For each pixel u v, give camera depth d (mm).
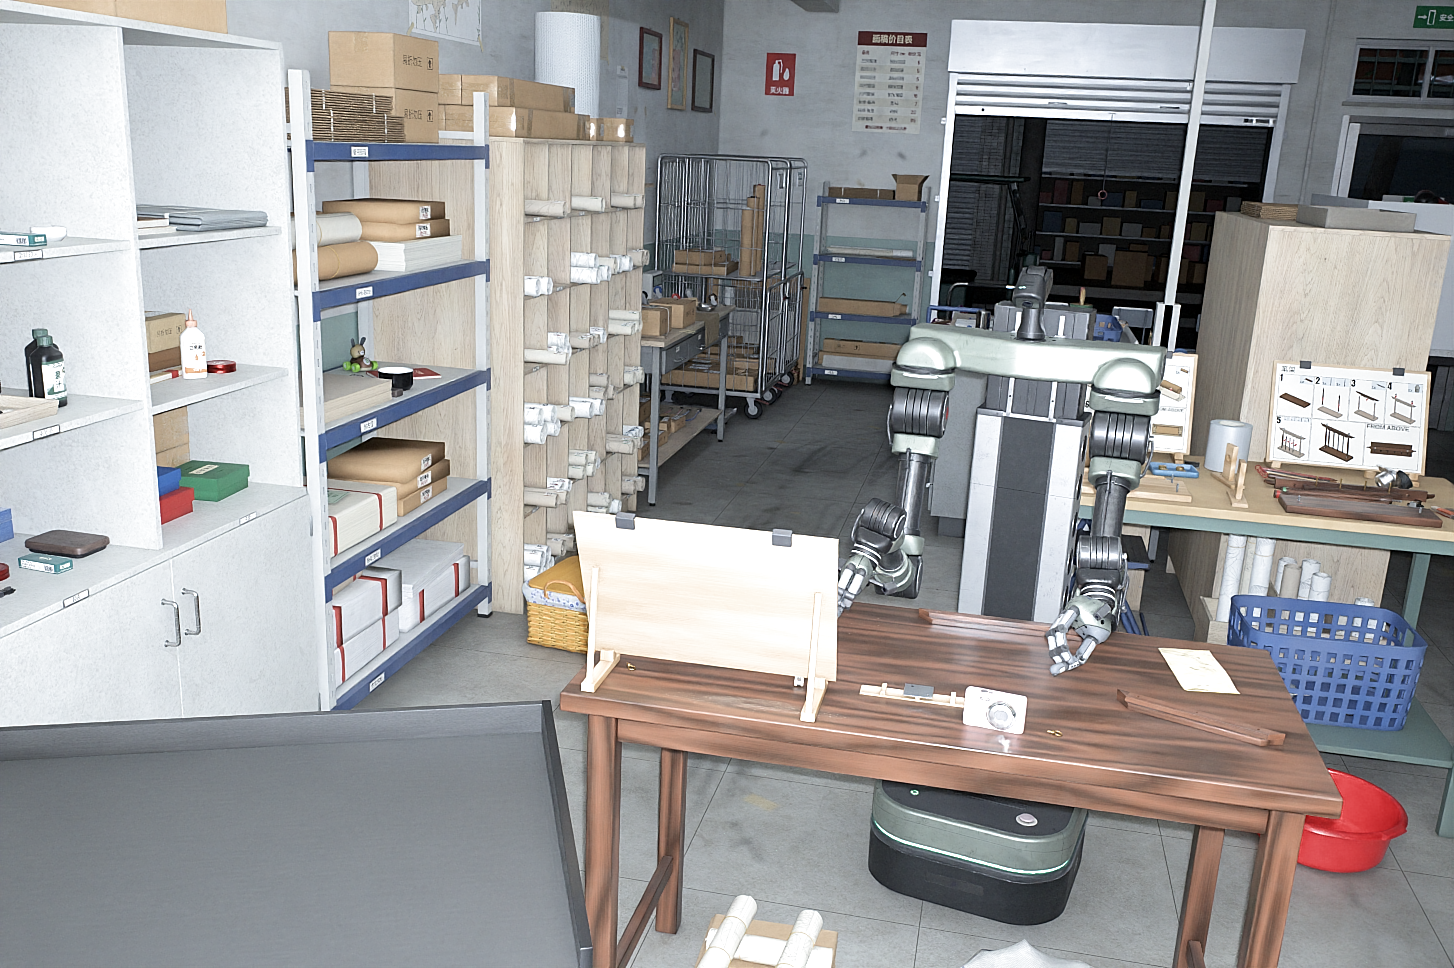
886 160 9369
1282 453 3782
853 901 3025
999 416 2945
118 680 2699
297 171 3192
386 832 1846
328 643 3540
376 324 4562
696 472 6897
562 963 1572
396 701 3966
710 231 9370
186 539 2903
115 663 2684
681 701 2137
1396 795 3669
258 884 1705
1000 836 2860
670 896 2839
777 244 9696
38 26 2562
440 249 4124
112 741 2026
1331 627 3839
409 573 4239
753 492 6553
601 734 2188
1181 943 2605
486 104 4217
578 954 1570
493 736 2155
